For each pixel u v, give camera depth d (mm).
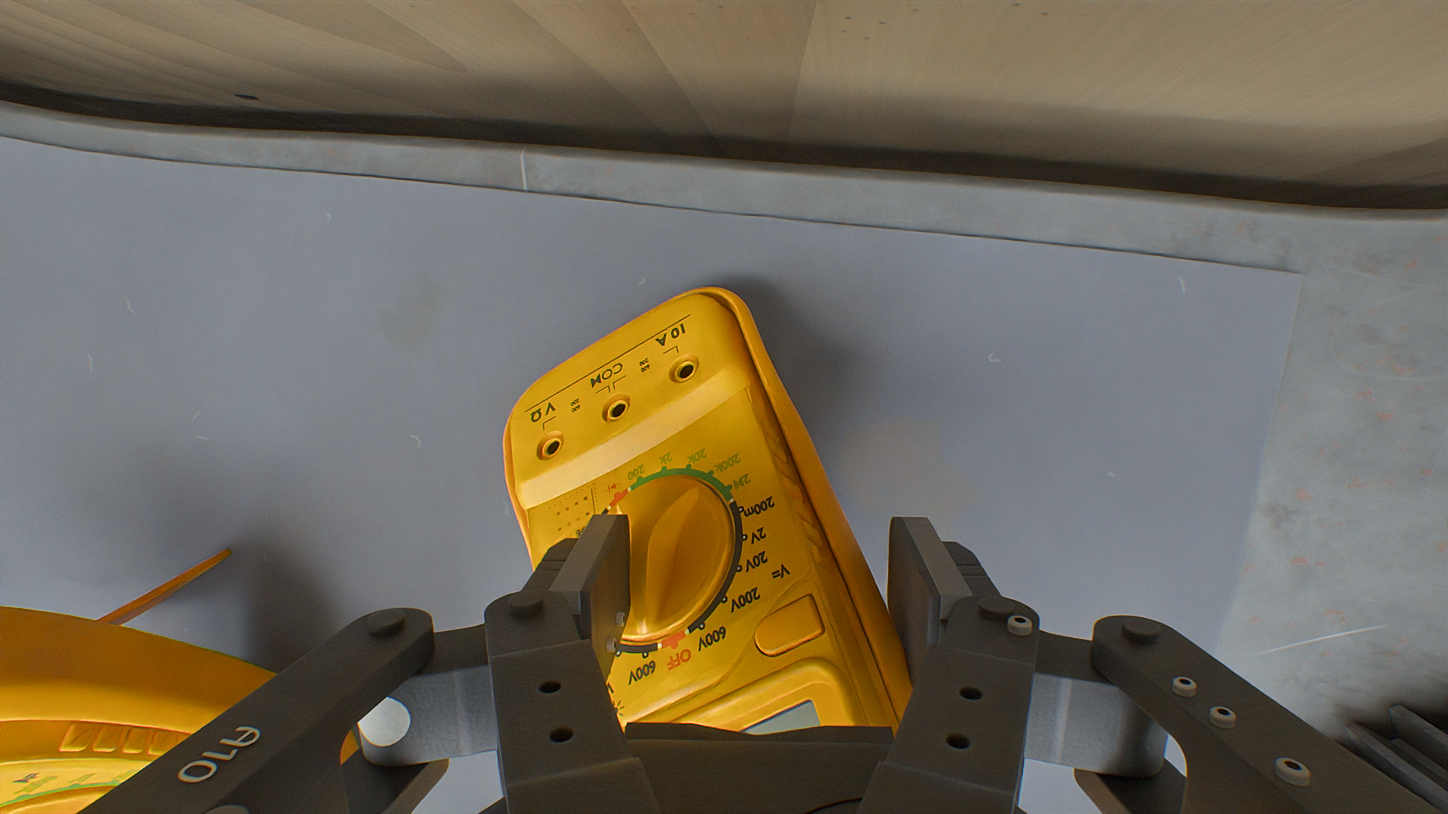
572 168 230
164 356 258
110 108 374
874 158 330
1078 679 106
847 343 224
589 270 232
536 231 232
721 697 142
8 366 267
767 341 228
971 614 114
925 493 228
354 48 216
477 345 241
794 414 182
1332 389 210
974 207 216
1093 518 222
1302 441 213
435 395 245
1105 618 112
